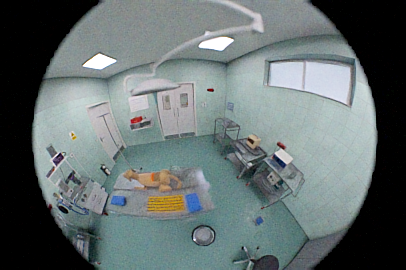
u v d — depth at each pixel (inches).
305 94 20.26
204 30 24.59
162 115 103.25
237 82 78.97
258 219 29.14
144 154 91.35
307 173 22.13
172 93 92.59
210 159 89.32
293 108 30.76
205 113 118.20
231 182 62.76
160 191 25.97
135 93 19.17
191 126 124.65
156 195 24.43
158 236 21.22
